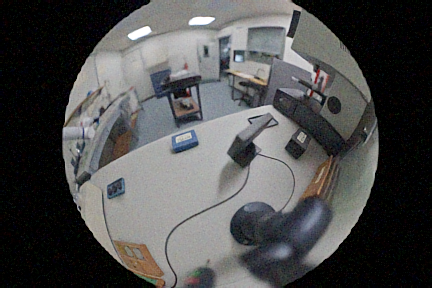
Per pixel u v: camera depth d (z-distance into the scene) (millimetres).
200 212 233
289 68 730
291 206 226
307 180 278
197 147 396
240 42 1706
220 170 332
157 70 2418
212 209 245
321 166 279
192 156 368
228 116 537
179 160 355
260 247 54
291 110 513
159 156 363
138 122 1979
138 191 253
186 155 370
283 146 397
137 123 1953
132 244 80
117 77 1244
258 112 575
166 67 2522
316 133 393
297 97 475
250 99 2570
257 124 248
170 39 1714
